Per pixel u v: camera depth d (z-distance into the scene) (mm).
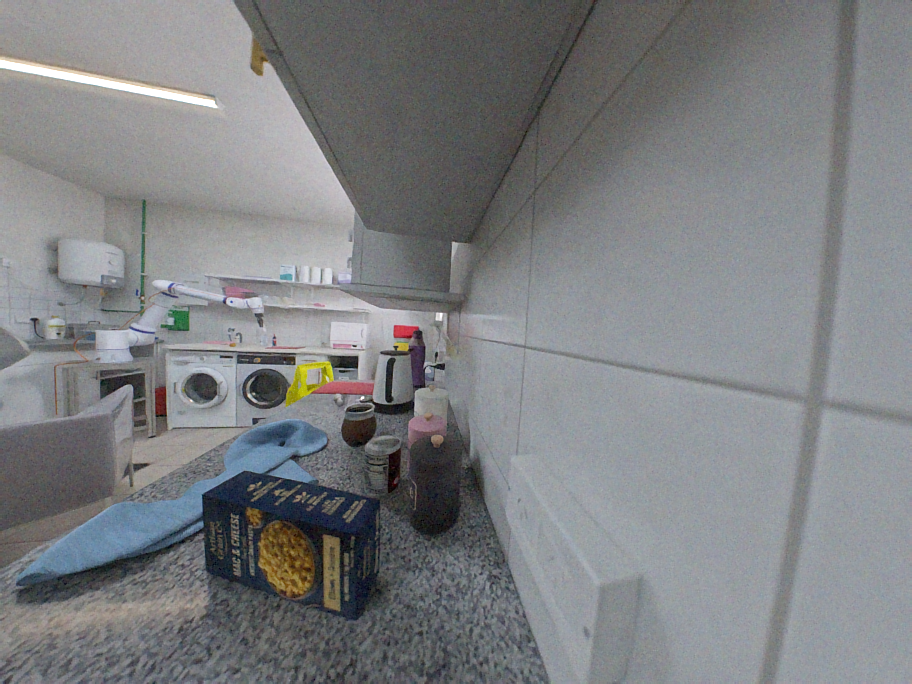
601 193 148
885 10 51
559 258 196
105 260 2020
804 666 58
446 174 355
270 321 2614
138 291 2252
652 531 104
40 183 1798
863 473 53
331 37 183
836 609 55
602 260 146
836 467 57
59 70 1014
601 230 148
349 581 199
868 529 51
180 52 952
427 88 223
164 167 1738
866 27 53
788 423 66
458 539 294
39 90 1122
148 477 1380
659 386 106
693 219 94
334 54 196
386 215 500
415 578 242
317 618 201
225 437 1939
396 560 261
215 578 225
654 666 97
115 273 2093
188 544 257
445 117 255
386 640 189
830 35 59
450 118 256
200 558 243
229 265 2489
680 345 98
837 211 58
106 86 1072
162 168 1750
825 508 58
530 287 250
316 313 2721
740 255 78
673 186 102
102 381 2136
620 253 132
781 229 69
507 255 328
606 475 133
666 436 101
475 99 232
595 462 143
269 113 1252
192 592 211
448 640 192
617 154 136
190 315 2431
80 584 207
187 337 2435
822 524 58
